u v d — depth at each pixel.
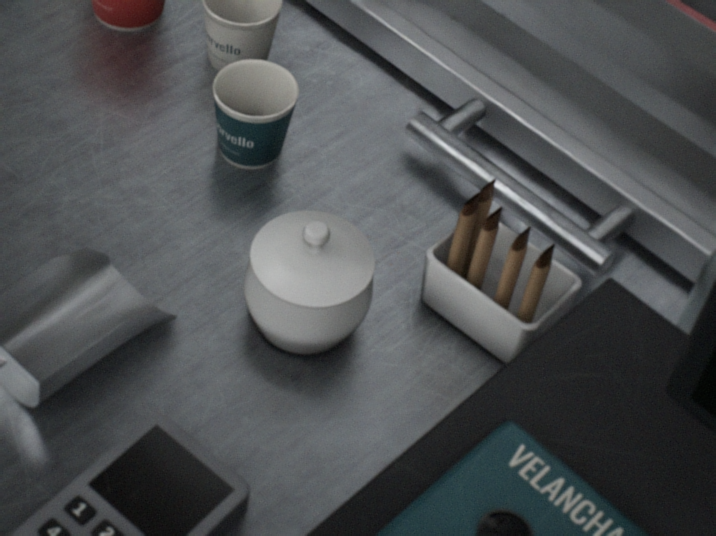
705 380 0.651
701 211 0.978
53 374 0.836
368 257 0.899
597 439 0.765
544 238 0.991
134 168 1.023
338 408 0.891
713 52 0.913
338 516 0.715
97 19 1.139
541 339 0.811
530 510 0.700
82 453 0.848
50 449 0.848
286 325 0.883
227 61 1.093
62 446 0.850
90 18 1.139
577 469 0.750
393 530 0.684
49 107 1.060
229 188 1.019
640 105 0.983
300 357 0.916
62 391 0.879
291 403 0.890
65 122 1.050
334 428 0.879
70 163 1.021
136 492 0.806
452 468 0.716
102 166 1.022
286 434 0.873
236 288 0.952
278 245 0.891
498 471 0.715
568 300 0.917
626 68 0.969
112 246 0.968
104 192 1.003
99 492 0.804
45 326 0.907
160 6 1.133
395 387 0.907
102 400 0.877
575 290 0.919
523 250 0.877
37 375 0.883
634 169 1.008
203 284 0.952
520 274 0.960
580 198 1.035
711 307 0.628
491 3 1.046
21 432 0.854
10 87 1.072
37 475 0.834
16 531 0.781
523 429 0.738
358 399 0.897
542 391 0.784
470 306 0.920
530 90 1.050
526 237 0.874
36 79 1.081
